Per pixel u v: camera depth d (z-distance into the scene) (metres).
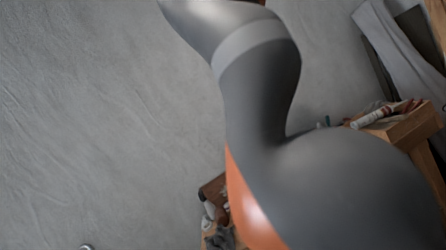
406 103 0.943
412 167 0.178
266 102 0.222
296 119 1.277
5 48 0.969
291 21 1.228
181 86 1.145
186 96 1.153
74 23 1.012
